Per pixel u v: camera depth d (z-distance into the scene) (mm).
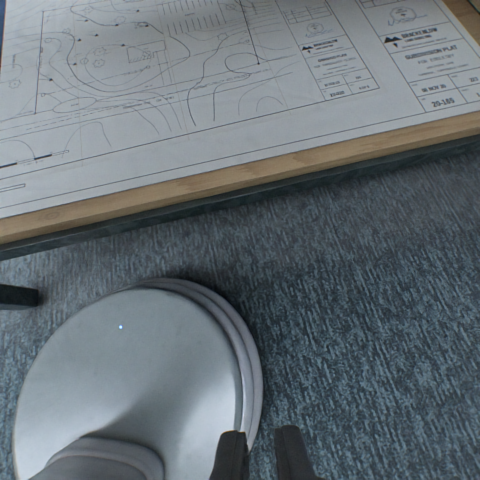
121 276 626
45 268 641
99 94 389
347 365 541
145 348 400
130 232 664
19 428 371
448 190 666
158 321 413
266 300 592
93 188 335
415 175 685
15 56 426
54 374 393
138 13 451
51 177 343
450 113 351
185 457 351
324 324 570
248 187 353
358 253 620
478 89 363
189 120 365
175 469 347
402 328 560
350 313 575
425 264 605
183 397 376
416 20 417
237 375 385
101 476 293
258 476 485
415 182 678
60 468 299
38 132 369
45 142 363
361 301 583
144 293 429
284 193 373
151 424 366
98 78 401
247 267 620
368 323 566
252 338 497
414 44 398
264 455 495
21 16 462
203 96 379
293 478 74
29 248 346
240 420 369
